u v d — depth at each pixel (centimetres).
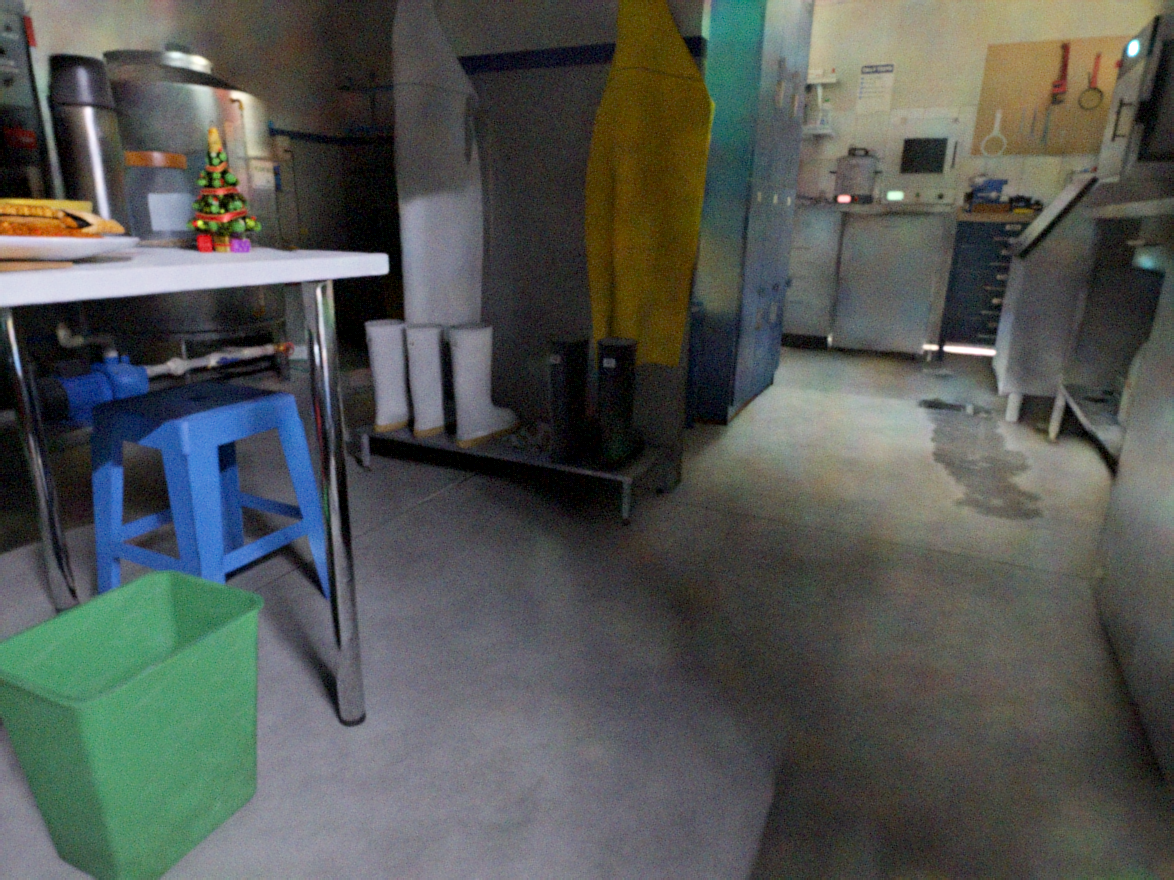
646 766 111.5
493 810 102.7
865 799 106.0
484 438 219.2
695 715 123.2
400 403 229.4
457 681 131.0
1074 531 200.9
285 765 110.3
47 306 326.4
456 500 213.9
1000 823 102.2
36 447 140.1
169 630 106.1
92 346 346.5
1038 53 429.7
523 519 201.5
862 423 304.9
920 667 137.9
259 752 112.8
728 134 267.7
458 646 141.6
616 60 190.0
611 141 195.6
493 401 247.3
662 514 206.8
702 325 290.1
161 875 91.0
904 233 432.1
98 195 110.1
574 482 230.4
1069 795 107.5
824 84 471.5
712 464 250.0
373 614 152.3
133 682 80.5
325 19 441.8
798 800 105.6
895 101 469.1
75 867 91.7
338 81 455.1
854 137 484.5
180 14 361.5
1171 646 109.0
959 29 445.2
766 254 307.8
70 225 73.6
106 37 332.4
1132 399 212.7
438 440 222.0
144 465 237.8
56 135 319.9
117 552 138.9
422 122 219.9
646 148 193.6
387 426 228.6
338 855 95.0
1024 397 357.0
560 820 101.2
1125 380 242.1
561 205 218.6
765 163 282.1
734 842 98.2
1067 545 192.0
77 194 109.7
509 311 235.7
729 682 132.2
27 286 62.2
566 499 216.4
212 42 378.7
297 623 148.4
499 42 214.0
